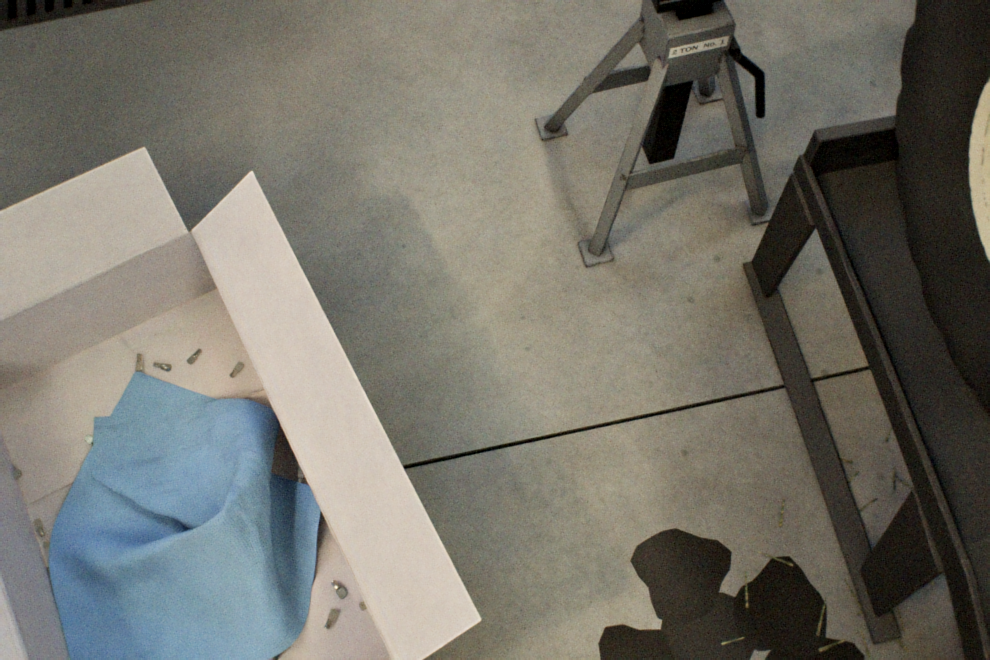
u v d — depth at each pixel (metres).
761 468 0.870
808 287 0.940
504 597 0.829
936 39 0.634
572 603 0.826
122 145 1.022
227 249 0.831
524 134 1.017
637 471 0.871
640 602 0.825
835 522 0.844
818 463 0.865
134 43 1.077
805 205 0.798
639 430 0.886
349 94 1.042
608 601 0.826
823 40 1.060
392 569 0.716
